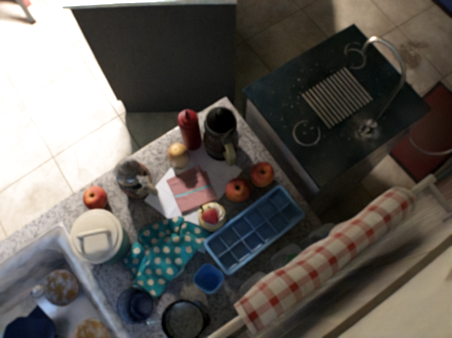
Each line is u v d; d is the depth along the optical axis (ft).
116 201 3.978
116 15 4.747
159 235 3.812
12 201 6.826
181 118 3.571
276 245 3.856
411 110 3.936
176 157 3.858
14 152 7.071
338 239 1.680
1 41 7.726
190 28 5.015
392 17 7.814
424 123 7.149
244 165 4.071
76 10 4.628
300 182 4.136
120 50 5.439
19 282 4.084
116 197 3.989
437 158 6.968
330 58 4.094
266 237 3.868
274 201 3.961
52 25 7.804
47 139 7.133
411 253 1.587
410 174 6.908
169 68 5.887
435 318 0.830
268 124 3.970
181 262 3.700
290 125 3.893
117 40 5.223
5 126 7.212
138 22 4.885
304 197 4.300
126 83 6.274
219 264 3.701
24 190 6.879
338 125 3.892
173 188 3.986
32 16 7.641
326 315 1.617
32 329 4.193
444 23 7.791
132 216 3.938
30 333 4.186
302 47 7.609
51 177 6.939
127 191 3.695
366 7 7.876
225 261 3.809
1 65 7.571
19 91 7.405
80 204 3.971
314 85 4.009
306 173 3.836
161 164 4.078
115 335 3.629
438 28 7.755
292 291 1.609
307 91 4.036
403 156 6.979
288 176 4.366
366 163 4.397
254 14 7.818
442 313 0.827
